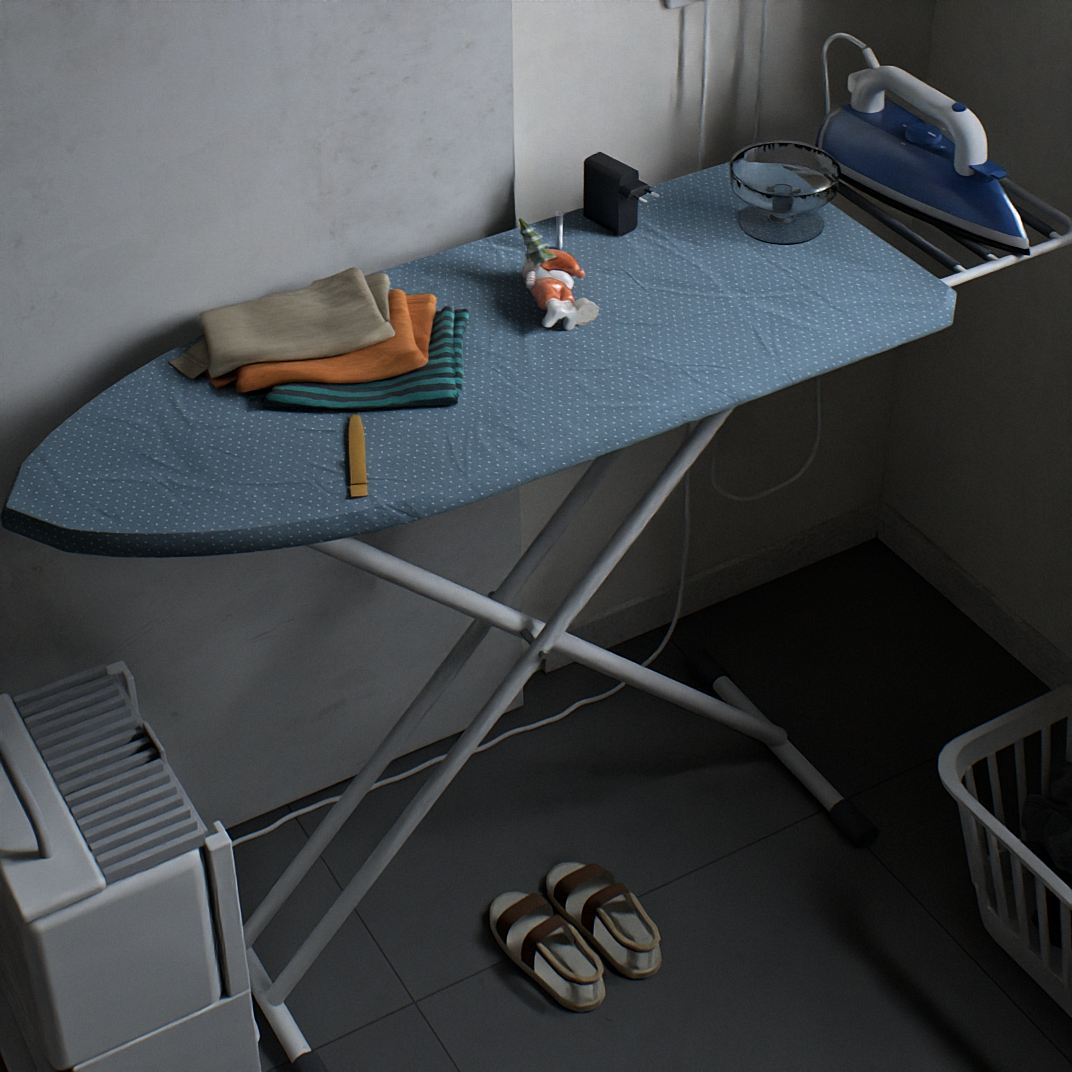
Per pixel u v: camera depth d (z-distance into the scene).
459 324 2.147
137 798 2.100
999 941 2.459
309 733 2.634
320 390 2.050
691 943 2.484
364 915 2.535
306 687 2.591
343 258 2.291
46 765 2.163
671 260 2.259
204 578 2.419
